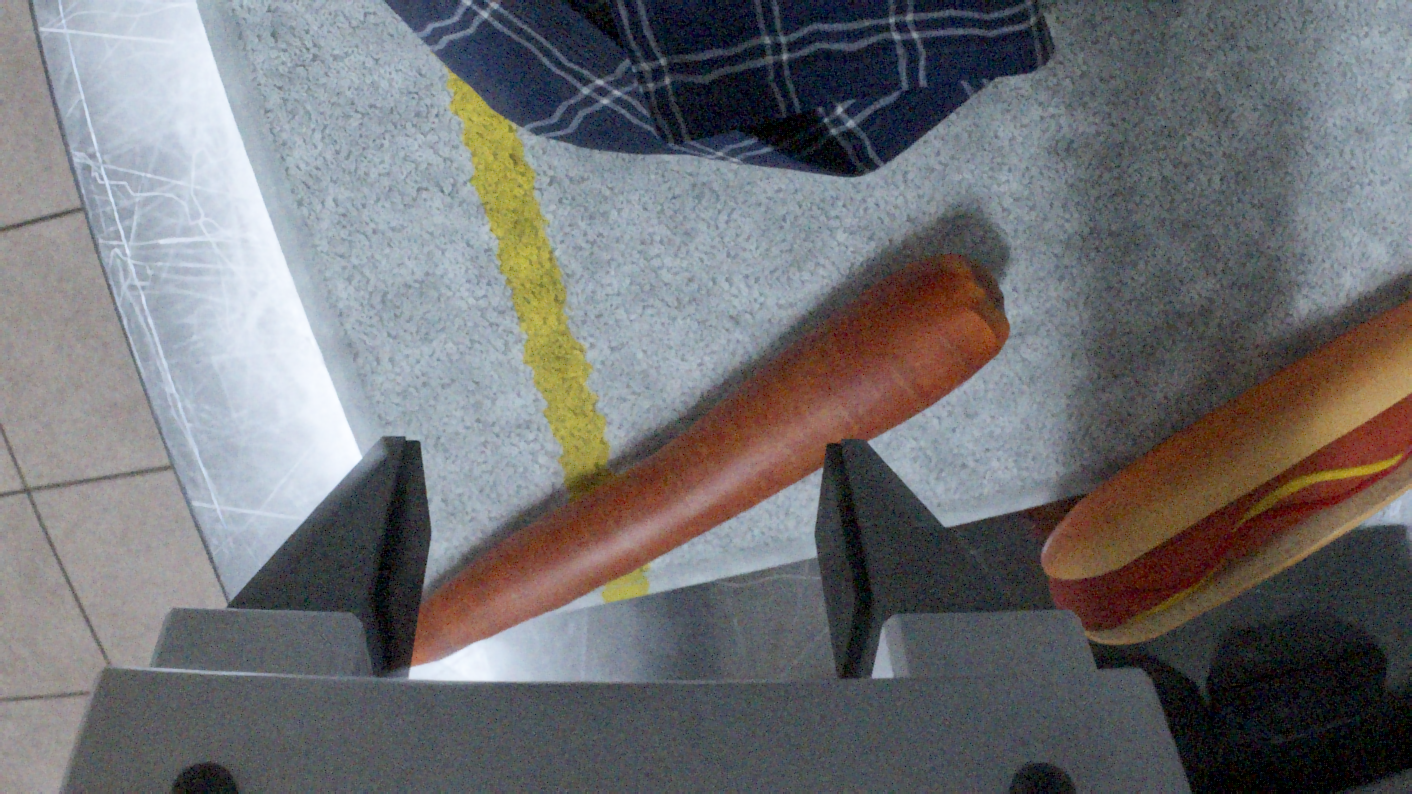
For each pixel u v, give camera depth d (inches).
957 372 10.04
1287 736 13.36
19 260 45.12
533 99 9.12
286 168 9.70
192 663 4.91
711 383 11.13
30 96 41.79
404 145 9.72
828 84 9.35
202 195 9.89
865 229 10.50
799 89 9.23
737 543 12.06
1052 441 11.82
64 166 43.44
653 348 10.89
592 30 8.32
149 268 10.16
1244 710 13.85
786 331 10.93
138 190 9.79
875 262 10.67
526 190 10.03
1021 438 11.77
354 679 4.47
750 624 12.82
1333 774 15.49
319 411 11.06
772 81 9.07
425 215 10.04
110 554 52.76
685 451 10.70
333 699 4.38
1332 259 11.08
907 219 10.49
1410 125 10.40
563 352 10.82
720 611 12.69
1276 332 11.44
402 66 9.38
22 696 56.71
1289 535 11.51
